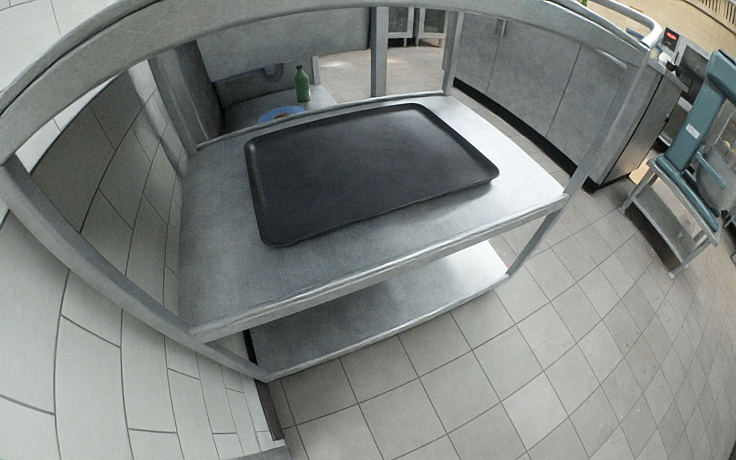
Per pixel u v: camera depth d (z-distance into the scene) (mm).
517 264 707
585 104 1046
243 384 577
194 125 633
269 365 618
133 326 268
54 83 58
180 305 342
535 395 711
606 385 691
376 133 581
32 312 107
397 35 2648
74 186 196
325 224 425
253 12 96
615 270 979
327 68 2302
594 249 1049
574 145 1234
